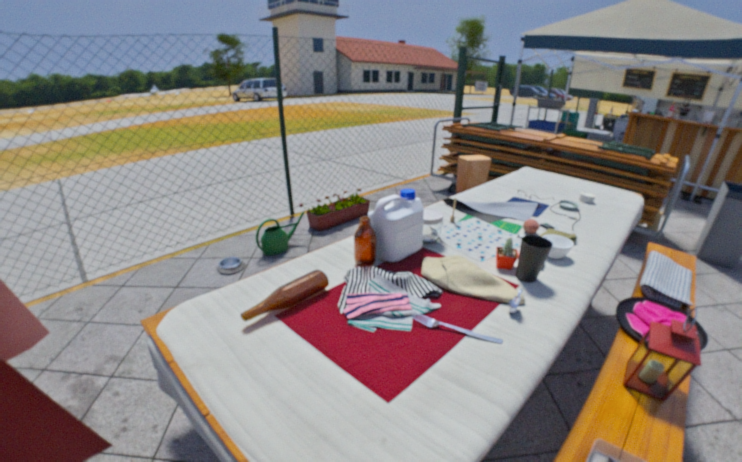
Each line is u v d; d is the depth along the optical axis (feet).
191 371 2.015
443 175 12.462
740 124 24.026
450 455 1.548
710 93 16.714
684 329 2.511
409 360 2.178
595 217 4.509
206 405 1.804
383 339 2.361
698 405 4.036
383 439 1.657
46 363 4.627
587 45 13.369
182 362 2.083
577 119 22.023
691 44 10.745
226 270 7.333
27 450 0.717
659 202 8.193
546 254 2.832
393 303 2.662
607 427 2.503
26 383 0.710
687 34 10.963
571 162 9.314
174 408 4.179
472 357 2.200
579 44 13.580
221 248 8.469
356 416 1.790
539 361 2.129
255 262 7.870
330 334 2.400
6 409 0.675
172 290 6.747
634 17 12.864
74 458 0.819
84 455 0.844
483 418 1.743
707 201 12.923
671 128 13.190
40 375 4.395
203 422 1.764
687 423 3.798
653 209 8.059
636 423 2.503
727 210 7.192
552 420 4.084
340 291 2.885
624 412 2.622
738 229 7.150
